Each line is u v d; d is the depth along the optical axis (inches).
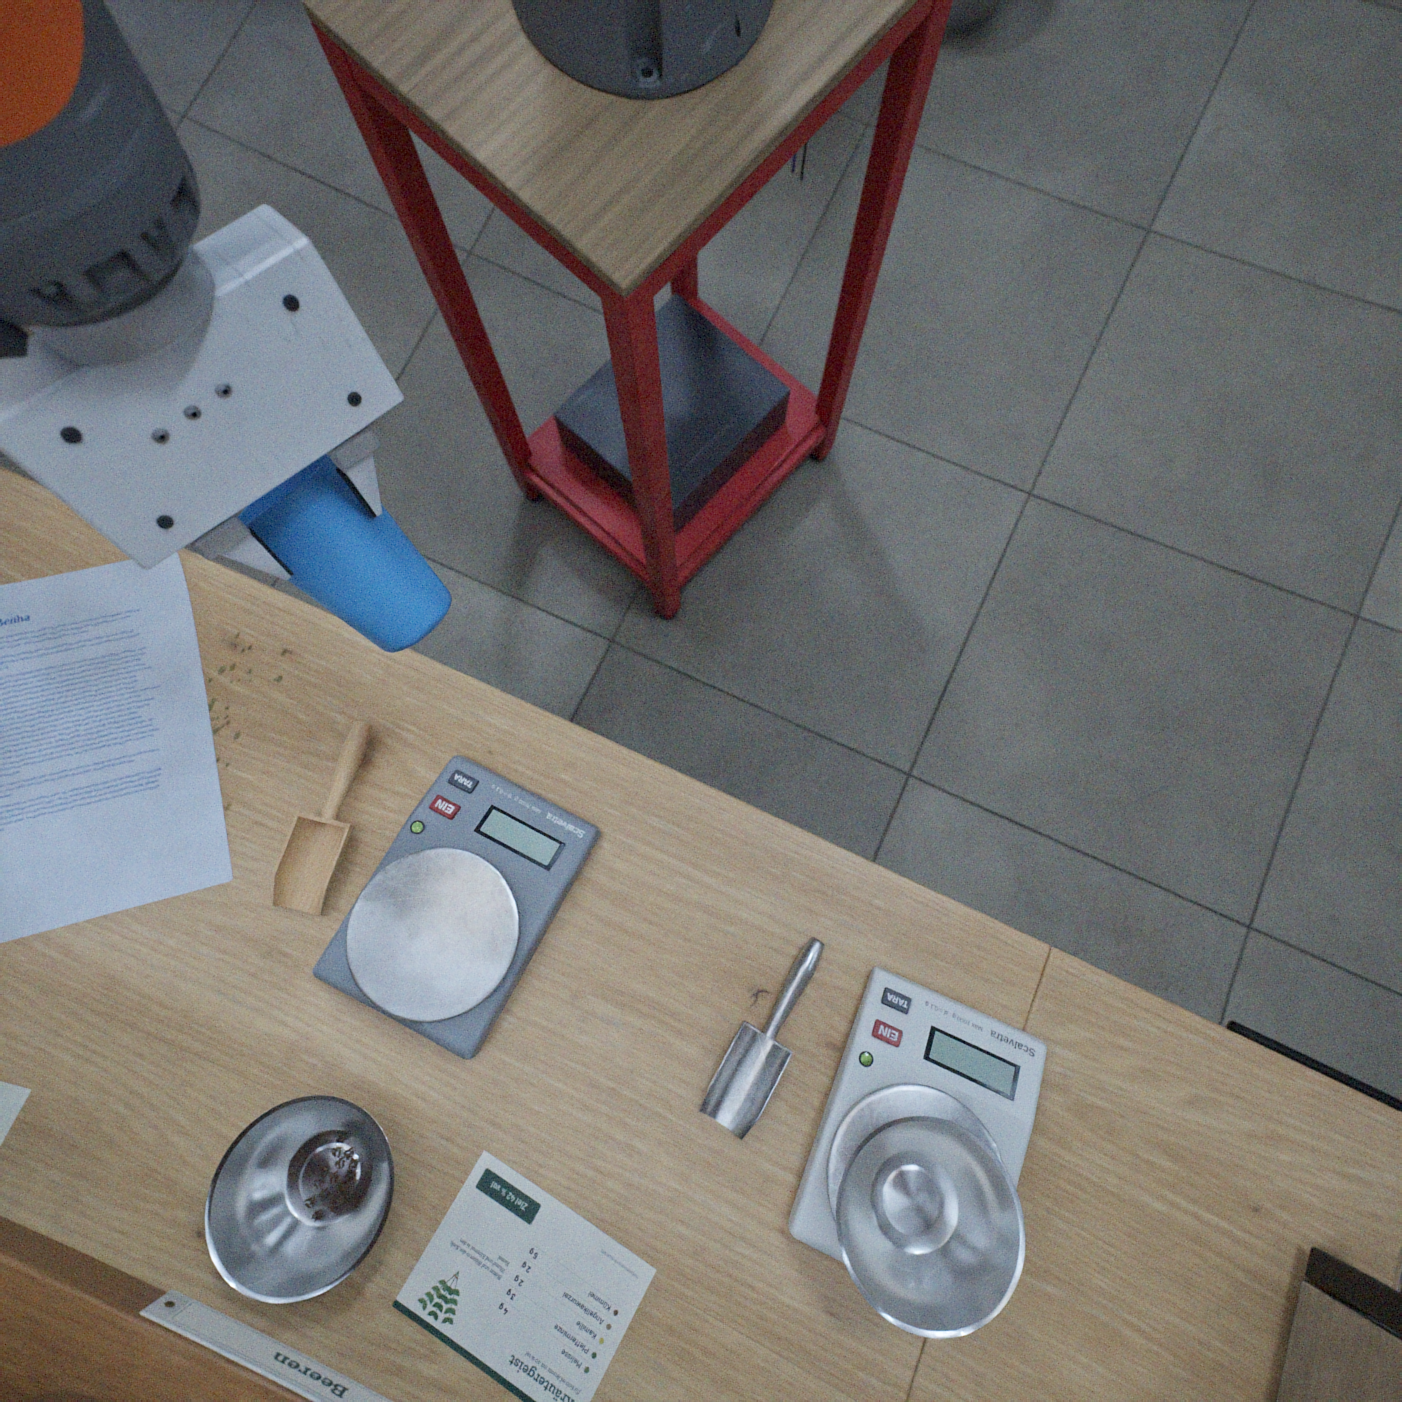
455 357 73.12
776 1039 28.41
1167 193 77.03
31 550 31.56
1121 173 77.41
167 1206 27.31
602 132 34.31
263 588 31.41
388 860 28.17
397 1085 28.01
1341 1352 24.90
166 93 77.45
